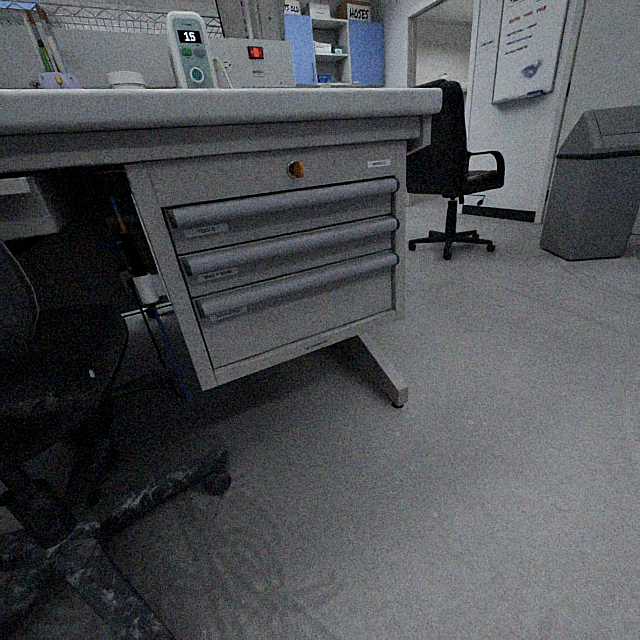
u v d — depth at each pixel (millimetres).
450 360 1243
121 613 517
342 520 735
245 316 628
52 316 566
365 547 681
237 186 527
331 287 700
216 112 441
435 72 5881
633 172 1825
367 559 660
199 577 658
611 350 1210
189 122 435
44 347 463
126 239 497
